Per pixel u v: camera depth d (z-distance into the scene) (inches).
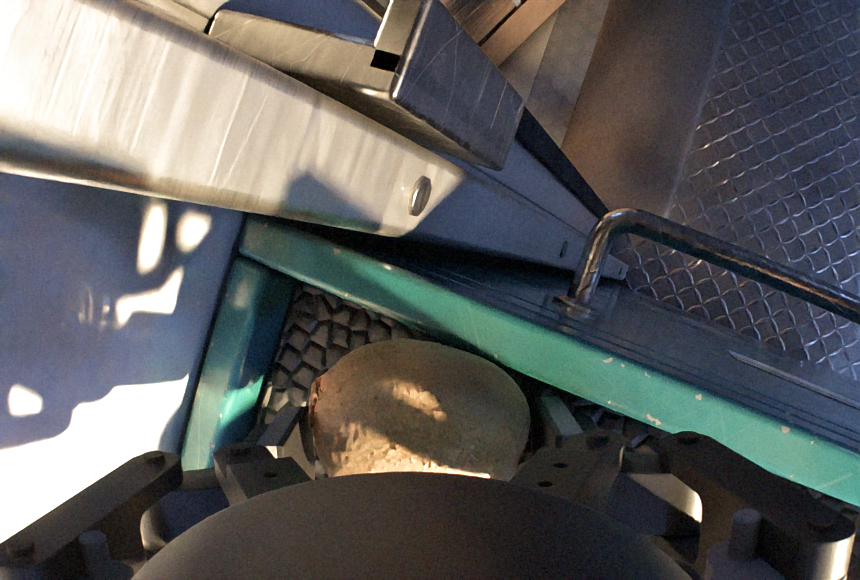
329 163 5.96
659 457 5.59
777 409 7.23
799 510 4.00
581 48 45.71
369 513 2.14
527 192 20.67
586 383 7.03
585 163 45.65
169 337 7.97
